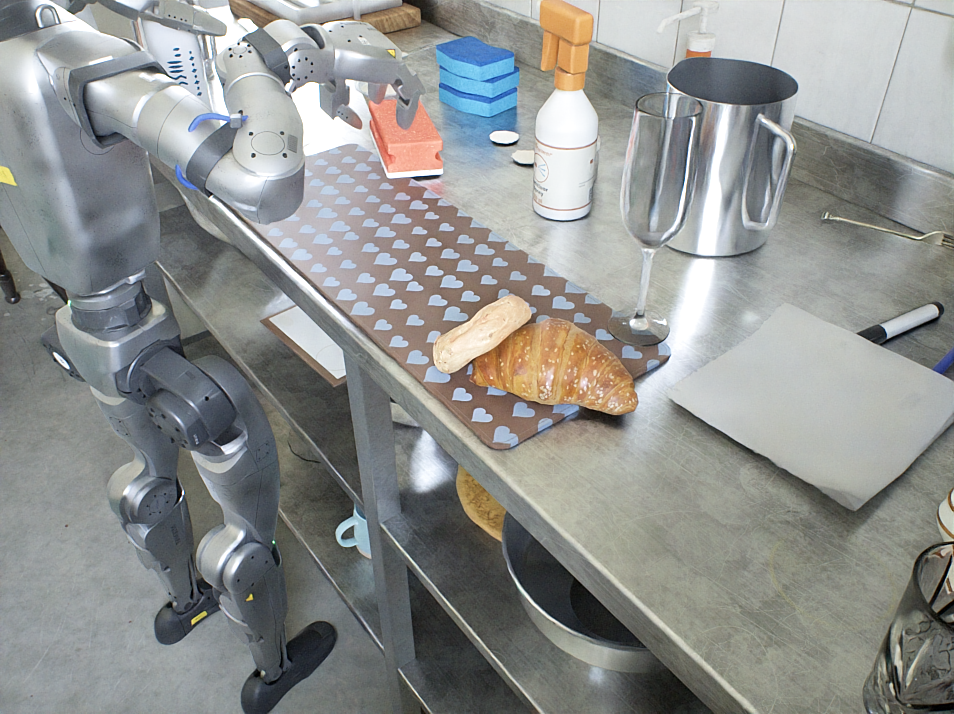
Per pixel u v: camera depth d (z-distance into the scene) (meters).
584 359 0.676
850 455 0.637
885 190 0.932
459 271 0.856
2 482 1.856
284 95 0.776
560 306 0.806
